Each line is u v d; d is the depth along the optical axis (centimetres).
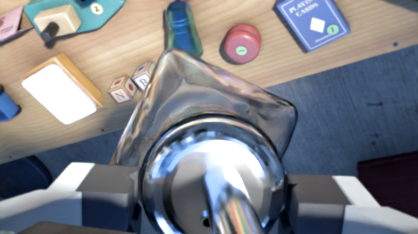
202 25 68.4
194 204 8.1
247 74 73.2
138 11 68.9
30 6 68.8
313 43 64.7
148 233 257.1
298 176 9.0
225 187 6.5
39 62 80.2
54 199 7.3
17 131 95.1
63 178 8.3
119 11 69.6
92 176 8.5
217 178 7.2
